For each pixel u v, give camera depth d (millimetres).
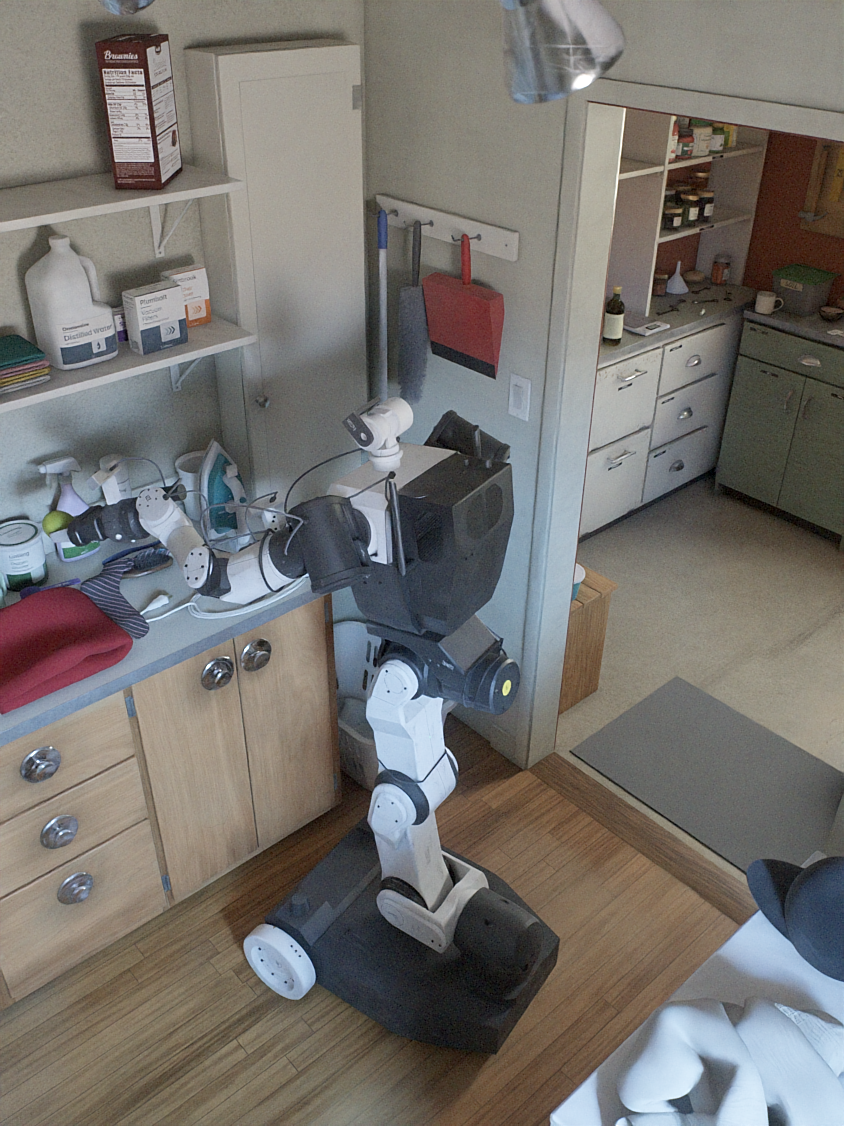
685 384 4225
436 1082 2286
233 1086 2272
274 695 2497
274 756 2595
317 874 2553
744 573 4110
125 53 1936
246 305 2451
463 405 2752
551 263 2332
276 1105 2236
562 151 2191
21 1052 2332
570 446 2568
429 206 2569
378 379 3003
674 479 4464
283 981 2457
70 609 2223
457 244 2519
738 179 4266
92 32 2080
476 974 2309
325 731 2695
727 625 3803
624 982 2510
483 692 1887
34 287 2078
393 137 2577
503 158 2325
